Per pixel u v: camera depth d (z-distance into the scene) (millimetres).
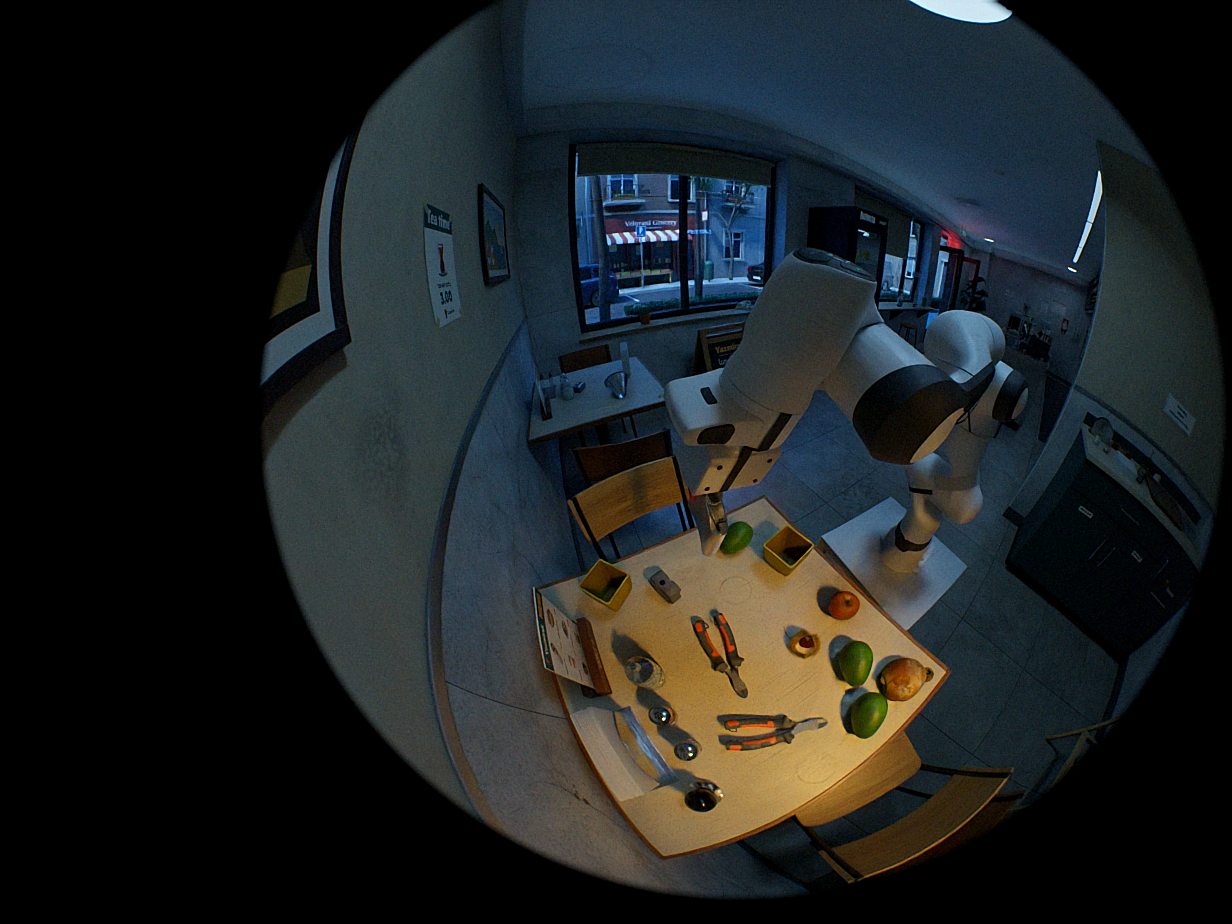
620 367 1708
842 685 395
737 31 548
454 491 354
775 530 753
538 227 1433
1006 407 378
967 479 549
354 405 125
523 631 386
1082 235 1398
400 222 173
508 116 623
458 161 320
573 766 179
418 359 304
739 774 241
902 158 2026
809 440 2374
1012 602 980
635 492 896
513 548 552
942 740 484
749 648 479
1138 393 547
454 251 447
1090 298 2807
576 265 1873
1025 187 1368
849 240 2313
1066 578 772
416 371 295
